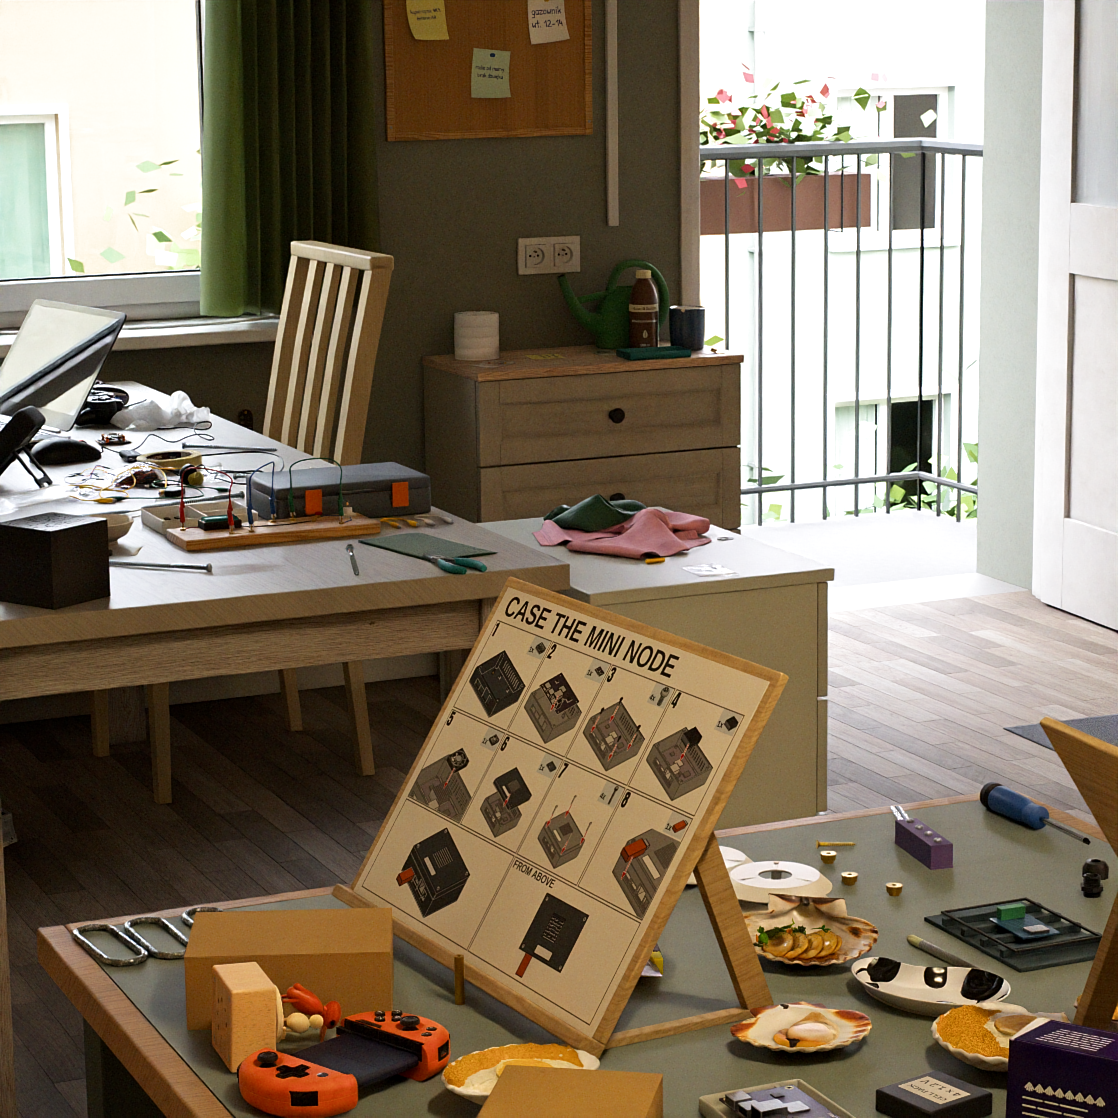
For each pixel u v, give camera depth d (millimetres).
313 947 2240
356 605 3881
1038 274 7259
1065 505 7103
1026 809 2736
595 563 4255
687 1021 2219
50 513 3846
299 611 3848
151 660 3824
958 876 2597
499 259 6481
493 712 2456
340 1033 2172
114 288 6233
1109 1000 2035
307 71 6108
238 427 5316
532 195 6488
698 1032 2215
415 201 6374
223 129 6067
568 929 2228
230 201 6096
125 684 3814
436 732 2515
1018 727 6030
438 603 3982
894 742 5934
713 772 2174
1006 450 7469
